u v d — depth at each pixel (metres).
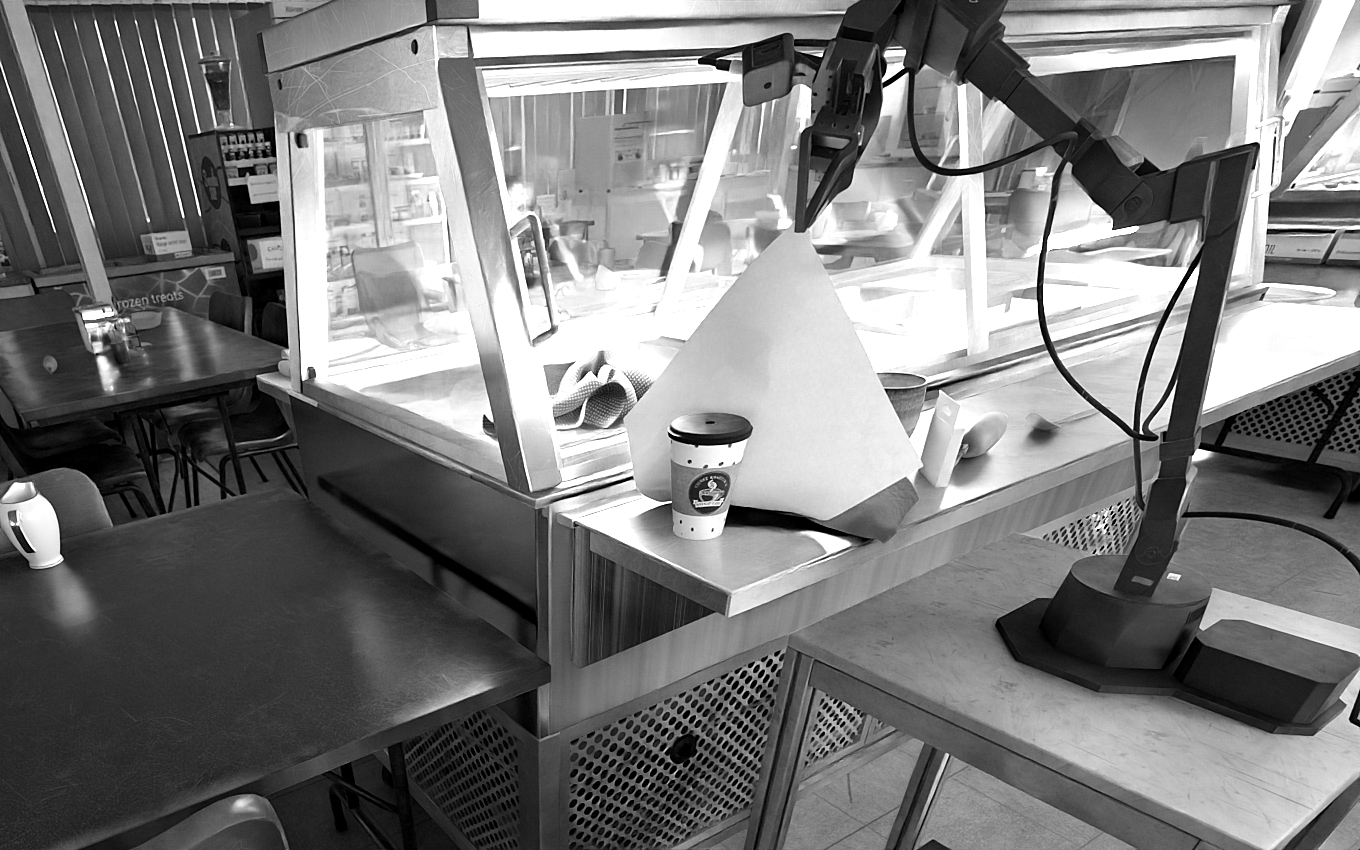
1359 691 0.726
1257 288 1.546
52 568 1.313
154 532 1.410
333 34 0.914
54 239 4.923
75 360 2.815
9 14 3.229
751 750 1.692
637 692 1.197
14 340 3.280
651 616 0.899
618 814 1.361
